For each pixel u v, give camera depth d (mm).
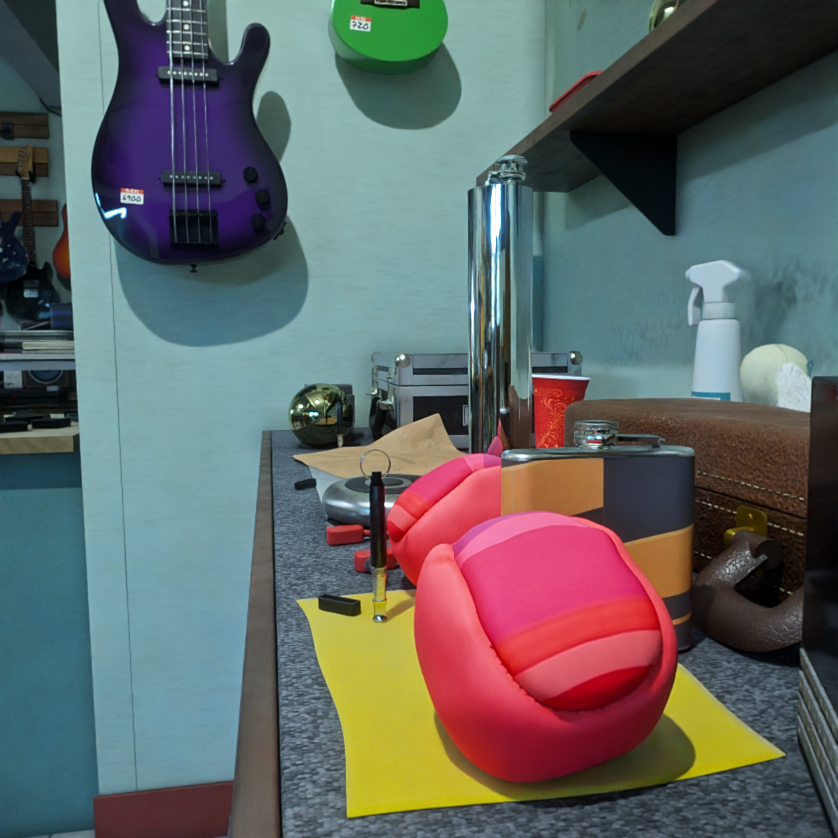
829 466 243
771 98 818
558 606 245
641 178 999
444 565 270
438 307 1475
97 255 1350
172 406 1399
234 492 1435
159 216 1237
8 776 1472
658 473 359
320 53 1389
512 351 497
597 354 1270
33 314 4485
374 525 406
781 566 417
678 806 246
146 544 1413
